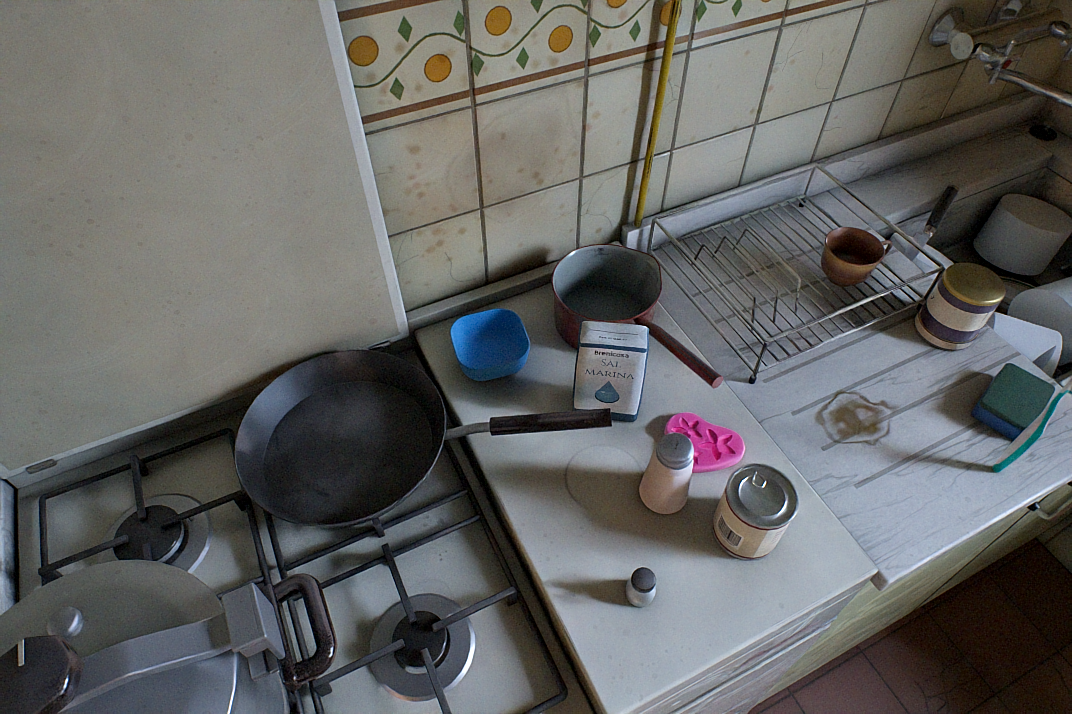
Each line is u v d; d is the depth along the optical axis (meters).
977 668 1.548
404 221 0.886
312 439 0.875
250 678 0.583
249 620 0.537
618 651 0.717
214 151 0.685
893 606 1.251
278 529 0.840
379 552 0.822
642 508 0.820
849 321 0.995
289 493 0.827
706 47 0.909
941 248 1.368
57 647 0.480
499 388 0.932
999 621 1.613
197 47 0.617
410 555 0.820
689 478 0.775
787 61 0.991
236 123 0.677
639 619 0.738
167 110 0.641
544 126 0.879
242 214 0.744
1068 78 1.318
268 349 0.884
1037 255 1.274
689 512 0.817
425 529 0.841
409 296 0.982
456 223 0.926
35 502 0.862
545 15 0.772
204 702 0.519
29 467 0.841
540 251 1.038
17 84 0.575
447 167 0.857
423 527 0.842
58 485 0.878
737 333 0.981
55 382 0.779
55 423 0.816
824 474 0.866
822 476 0.864
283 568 0.793
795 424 0.914
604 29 0.820
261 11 0.620
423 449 0.866
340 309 0.893
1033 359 1.047
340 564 0.813
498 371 0.911
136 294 0.751
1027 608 1.632
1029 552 1.721
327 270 0.843
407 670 0.738
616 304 1.025
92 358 0.780
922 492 0.850
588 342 0.792
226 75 0.643
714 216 1.133
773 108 1.047
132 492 0.872
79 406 0.815
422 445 0.870
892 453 0.885
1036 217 1.274
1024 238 1.264
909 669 1.547
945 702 1.503
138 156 0.656
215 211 0.728
